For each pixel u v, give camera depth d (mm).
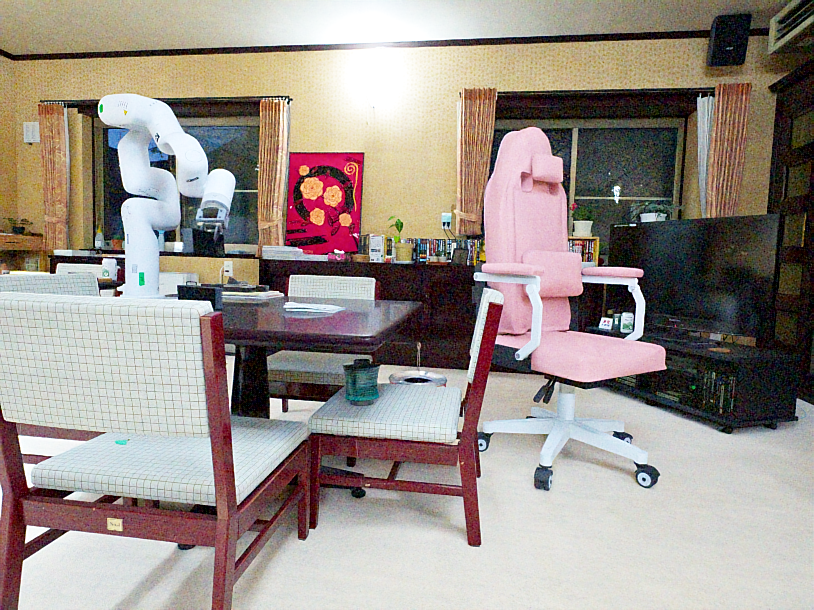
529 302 1971
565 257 1975
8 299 854
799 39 2966
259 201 3938
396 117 3892
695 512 1550
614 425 2034
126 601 1071
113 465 1005
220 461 865
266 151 3906
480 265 1923
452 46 3791
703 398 2465
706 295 2630
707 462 1961
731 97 3371
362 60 3903
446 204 3876
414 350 3583
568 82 3680
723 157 3390
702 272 2648
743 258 2471
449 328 3543
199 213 1365
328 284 2358
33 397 885
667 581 1201
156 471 985
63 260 4031
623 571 1235
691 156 3726
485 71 3765
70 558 1214
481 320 1301
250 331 1081
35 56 4315
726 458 2010
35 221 4448
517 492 1647
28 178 4430
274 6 3366
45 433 1413
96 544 1276
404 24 3560
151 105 1454
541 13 3342
